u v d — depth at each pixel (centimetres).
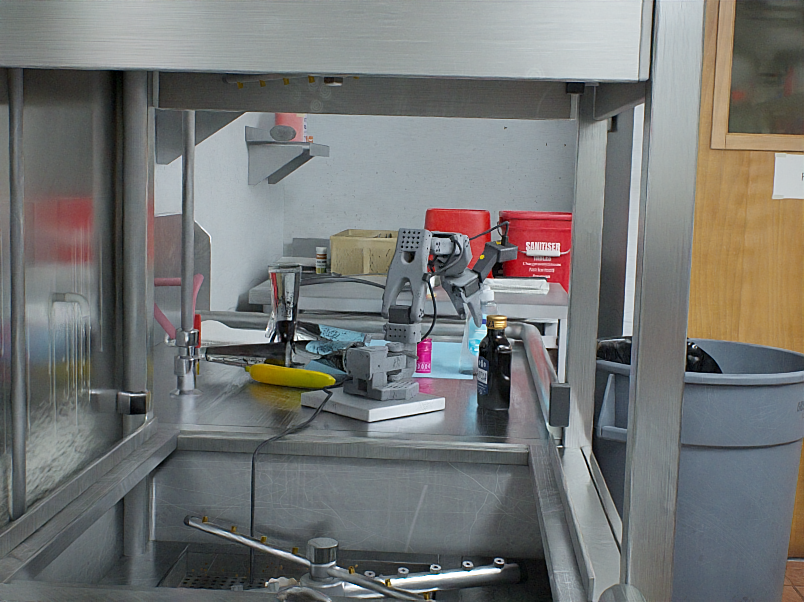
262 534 158.2
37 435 123.2
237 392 182.0
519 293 272.7
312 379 185.1
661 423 88.7
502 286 273.3
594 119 147.6
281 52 87.9
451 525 156.4
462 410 173.4
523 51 86.8
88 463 139.7
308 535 157.8
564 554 108.9
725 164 370.2
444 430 159.6
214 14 87.9
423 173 395.0
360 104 151.0
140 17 88.3
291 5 87.5
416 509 156.5
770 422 246.4
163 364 205.4
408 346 177.2
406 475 156.0
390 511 156.7
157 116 236.8
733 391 243.0
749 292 374.3
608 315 359.9
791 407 249.0
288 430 155.3
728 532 249.7
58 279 127.7
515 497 155.5
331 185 397.4
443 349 231.9
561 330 251.8
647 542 89.9
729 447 245.6
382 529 157.1
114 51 88.7
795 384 248.5
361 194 397.1
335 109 151.3
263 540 131.9
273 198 378.3
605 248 374.8
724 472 247.2
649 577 90.2
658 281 87.5
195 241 250.7
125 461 138.0
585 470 140.6
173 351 220.0
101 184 141.2
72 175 131.0
